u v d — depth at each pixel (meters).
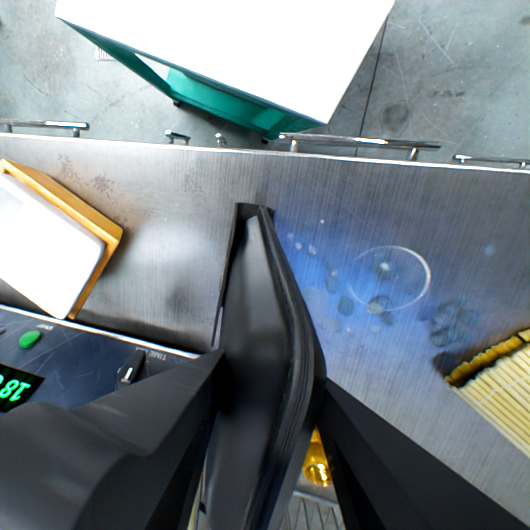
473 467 0.190
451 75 0.822
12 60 1.193
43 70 1.167
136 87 1.081
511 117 0.811
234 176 0.182
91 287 0.192
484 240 0.155
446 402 0.184
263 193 0.180
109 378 0.180
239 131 1.022
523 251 0.151
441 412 0.186
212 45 0.325
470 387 0.165
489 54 0.788
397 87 0.864
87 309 0.247
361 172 0.162
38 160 0.220
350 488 0.050
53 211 0.175
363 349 0.189
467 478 0.194
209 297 0.211
